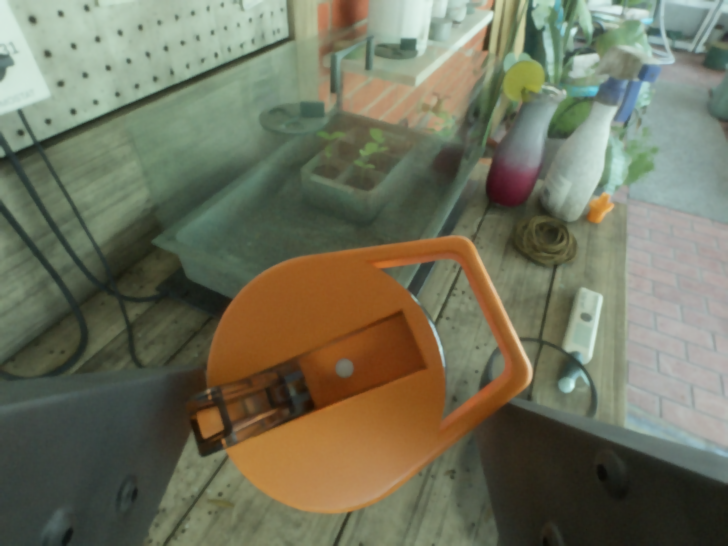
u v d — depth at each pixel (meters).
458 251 0.093
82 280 0.435
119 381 0.066
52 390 0.053
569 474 0.064
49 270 0.378
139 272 0.480
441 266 0.517
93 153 0.398
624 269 0.533
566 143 0.571
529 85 0.519
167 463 0.087
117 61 0.399
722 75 4.066
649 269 1.882
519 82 0.518
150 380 0.075
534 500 0.074
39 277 0.392
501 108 2.803
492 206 0.619
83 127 0.391
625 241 0.576
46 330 0.417
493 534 0.308
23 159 0.346
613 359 0.430
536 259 0.525
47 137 0.365
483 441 0.101
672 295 1.769
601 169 0.543
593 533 0.057
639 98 2.100
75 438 0.055
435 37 0.908
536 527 0.072
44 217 0.363
